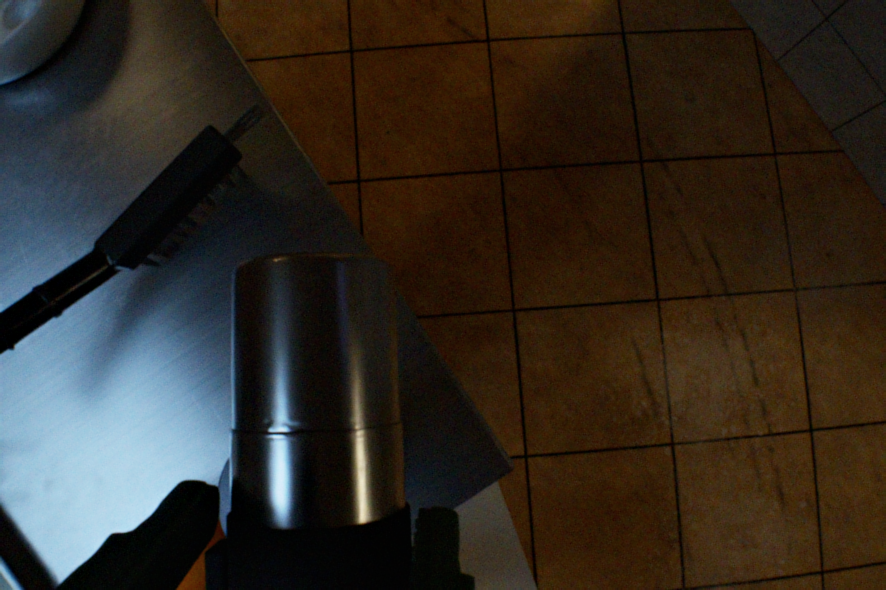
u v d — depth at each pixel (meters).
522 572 1.253
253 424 0.163
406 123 1.374
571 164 1.358
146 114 0.470
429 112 1.375
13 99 0.474
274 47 1.402
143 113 0.470
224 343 0.449
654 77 1.372
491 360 1.315
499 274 1.334
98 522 0.438
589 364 1.309
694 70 1.372
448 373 0.443
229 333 0.450
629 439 1.290
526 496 1.283
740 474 1.276
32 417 0.447
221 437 0.442
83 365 0.450
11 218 0.464
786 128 1.352
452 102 1.377
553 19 1.392
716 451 1.282
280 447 0.158
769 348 1.302
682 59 1.375
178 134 0.467
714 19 1.384
